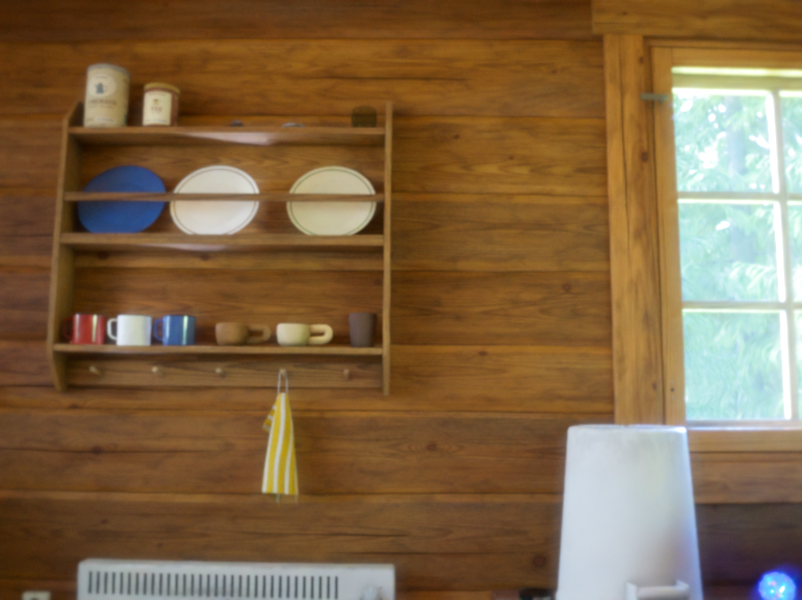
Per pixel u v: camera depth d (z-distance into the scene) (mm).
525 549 2062
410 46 2238
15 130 2205
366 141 2152
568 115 2221
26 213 2174
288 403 2045
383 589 1957
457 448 2095
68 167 2095
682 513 1727
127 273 2153
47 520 2067
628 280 2134
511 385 2117
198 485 2080
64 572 2050
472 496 2086
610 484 1731
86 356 2122
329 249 2110
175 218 2104
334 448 2094
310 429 2100
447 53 2235
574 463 1818
